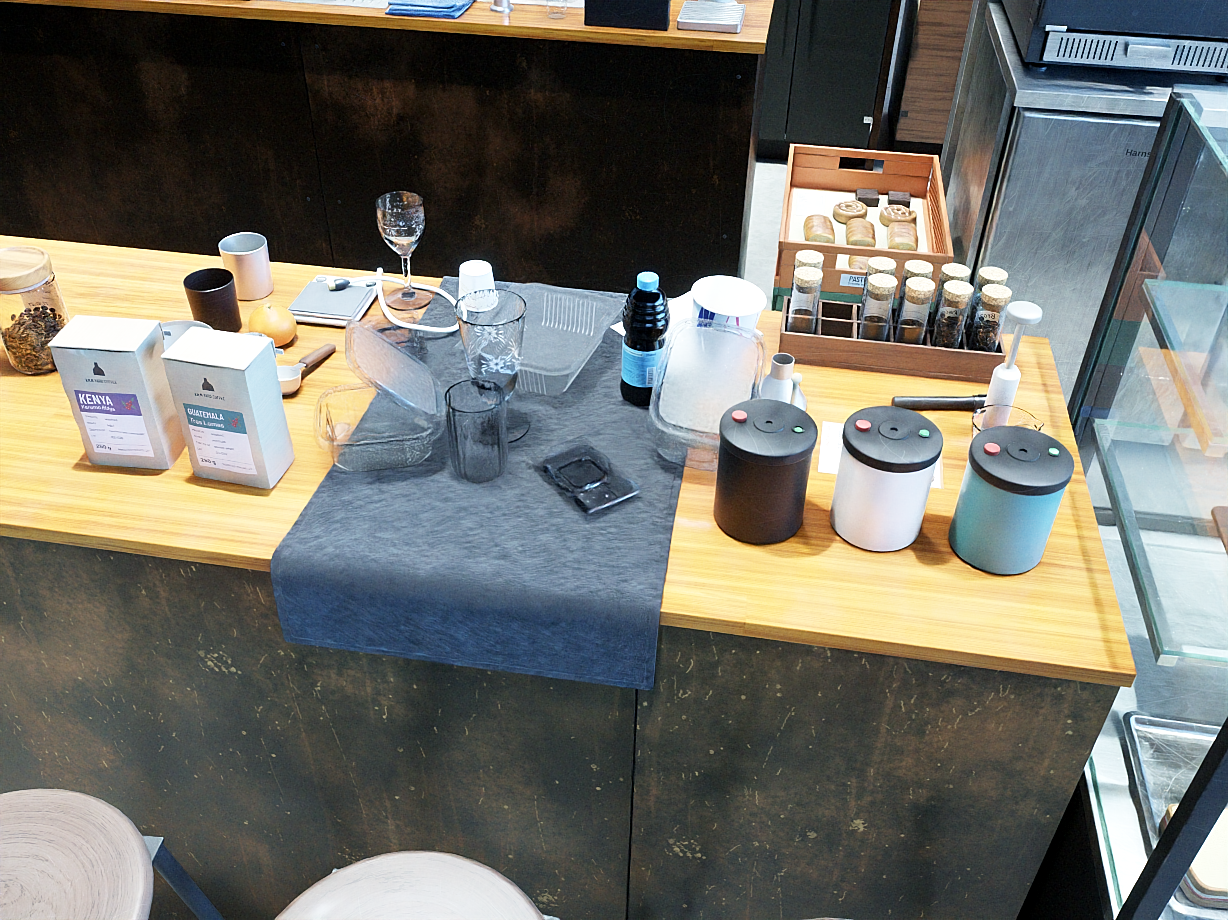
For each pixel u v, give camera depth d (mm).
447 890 1137
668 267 2692
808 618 1085
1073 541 1180
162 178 2782
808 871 1335
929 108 4049
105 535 1166
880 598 1109
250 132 2663
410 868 1155
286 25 2487
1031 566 1136
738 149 2483
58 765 1480
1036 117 2331
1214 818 1004
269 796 1438
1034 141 2362
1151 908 1100
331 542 1154
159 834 1545
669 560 1148
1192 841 1029
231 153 2706
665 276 2708
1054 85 2297
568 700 1218
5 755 1488
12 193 2886
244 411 1166
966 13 3833
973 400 1360
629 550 1154
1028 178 2412
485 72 2474
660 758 1251
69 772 1486
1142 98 2245
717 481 1167
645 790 1292
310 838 1484
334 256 2835
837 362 1434
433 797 1376
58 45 2610
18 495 1215
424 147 2609
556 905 1481
